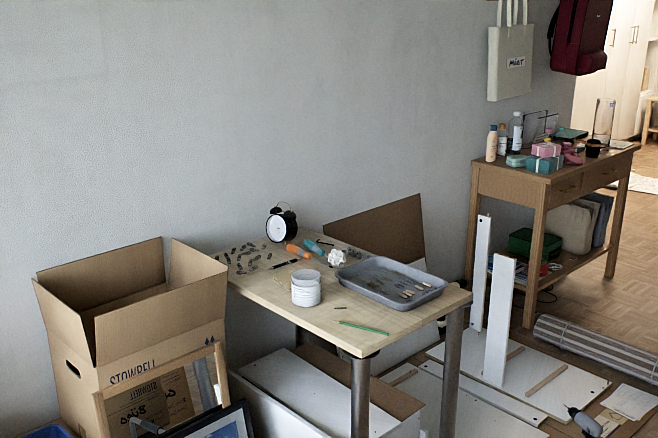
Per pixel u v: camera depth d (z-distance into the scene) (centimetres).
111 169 205.6
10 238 190.1
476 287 320.8
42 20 181.2
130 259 215.7
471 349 311.0
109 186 206.6
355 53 263.0
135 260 217.0
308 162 260.6
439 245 335.0
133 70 202.4
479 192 334.7
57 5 182.9
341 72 260.4
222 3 217.3
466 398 276.0
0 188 184.8
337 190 275.5
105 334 176.3
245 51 227.9
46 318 196.2
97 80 195.7
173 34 208.3
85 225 204.4
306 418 218.3
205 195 231.6
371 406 223.1
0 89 178.4
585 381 287.4
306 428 210.4
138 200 214.6
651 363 285.3
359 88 269.3
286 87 243.9
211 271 208.3
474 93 322.9
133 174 211.1
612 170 349.4
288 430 218.5
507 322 272.4
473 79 319.5
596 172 339.1
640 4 608.2
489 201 356.3
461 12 300.9
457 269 351.7
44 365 206.9
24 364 202.4
